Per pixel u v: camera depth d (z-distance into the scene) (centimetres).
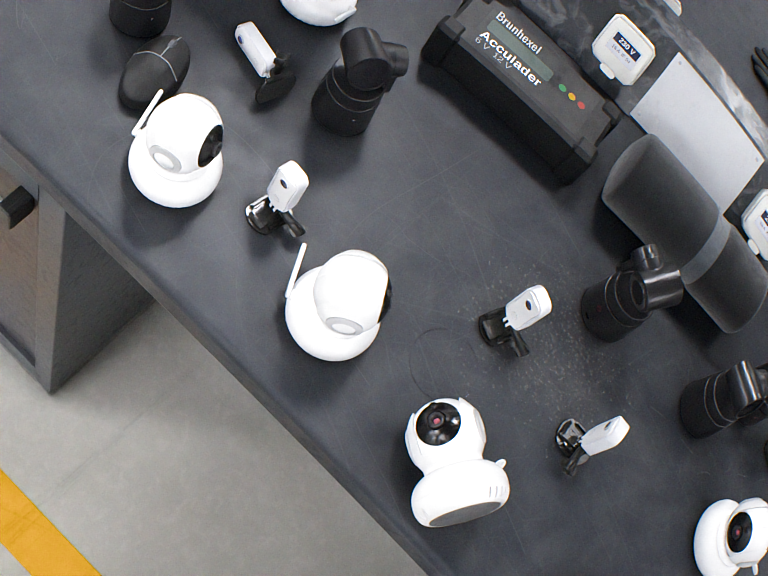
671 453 89.7
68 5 103.9
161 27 101.8
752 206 92.4
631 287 85.3
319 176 98.2
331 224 96.5
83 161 98.1
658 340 93.5
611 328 90.0
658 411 91.1
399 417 90.6
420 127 100.4
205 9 104.2
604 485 88.6
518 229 97.0
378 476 88.9
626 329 88.9
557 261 96.0
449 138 100.1
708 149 96.0
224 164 98.3
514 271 95.5
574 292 95.0
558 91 94.9
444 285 94.8
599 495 88.3
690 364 92.8
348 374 91.8
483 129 100.6
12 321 173.8
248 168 98.2
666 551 86.4
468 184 98.4
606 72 99.7
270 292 94.2
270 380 91.5
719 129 94.0
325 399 91.0
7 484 187.9
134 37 102.8
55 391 192.5
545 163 99.6
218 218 96.4
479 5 98.0
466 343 93.0
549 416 90.8
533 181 98.8
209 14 104.0
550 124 94.1
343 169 98.5
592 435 85.2
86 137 98.9
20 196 113.2
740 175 93.9
